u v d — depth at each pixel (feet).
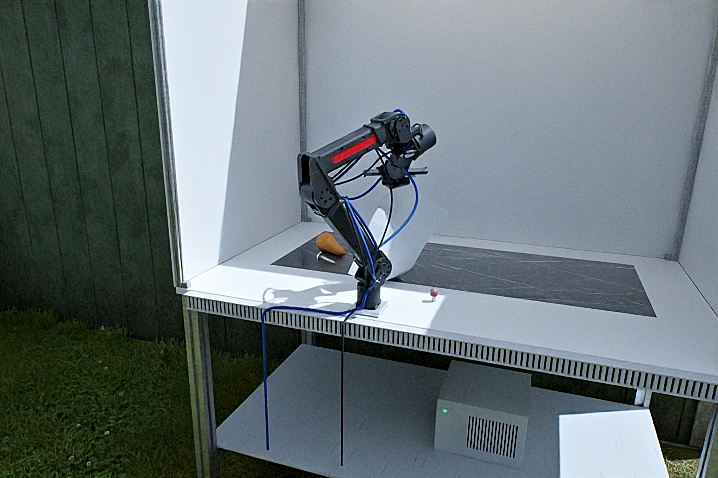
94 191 8.818
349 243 4.155
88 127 8.504
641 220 5.996
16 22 8.400
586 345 3.939
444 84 6.323
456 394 5.450
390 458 5.405
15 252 9.801
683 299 4.843
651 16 5.455
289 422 5.956
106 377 8.257
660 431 6.891
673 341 4.024
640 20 5.496
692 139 5.622
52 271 9.628
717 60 5.314
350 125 6.852
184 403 7.446
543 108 6.029
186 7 4.659
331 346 8.152
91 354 8.929
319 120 6.976
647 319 4.406
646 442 5.715
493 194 6.473
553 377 7.155
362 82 6.649
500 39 5.989
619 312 4.536
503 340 4.000
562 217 6.274
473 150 6.414
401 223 5.023
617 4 5.527
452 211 6.701
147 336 9.314
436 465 5.315
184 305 5.006
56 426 7.056
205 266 5.355
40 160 9.011
